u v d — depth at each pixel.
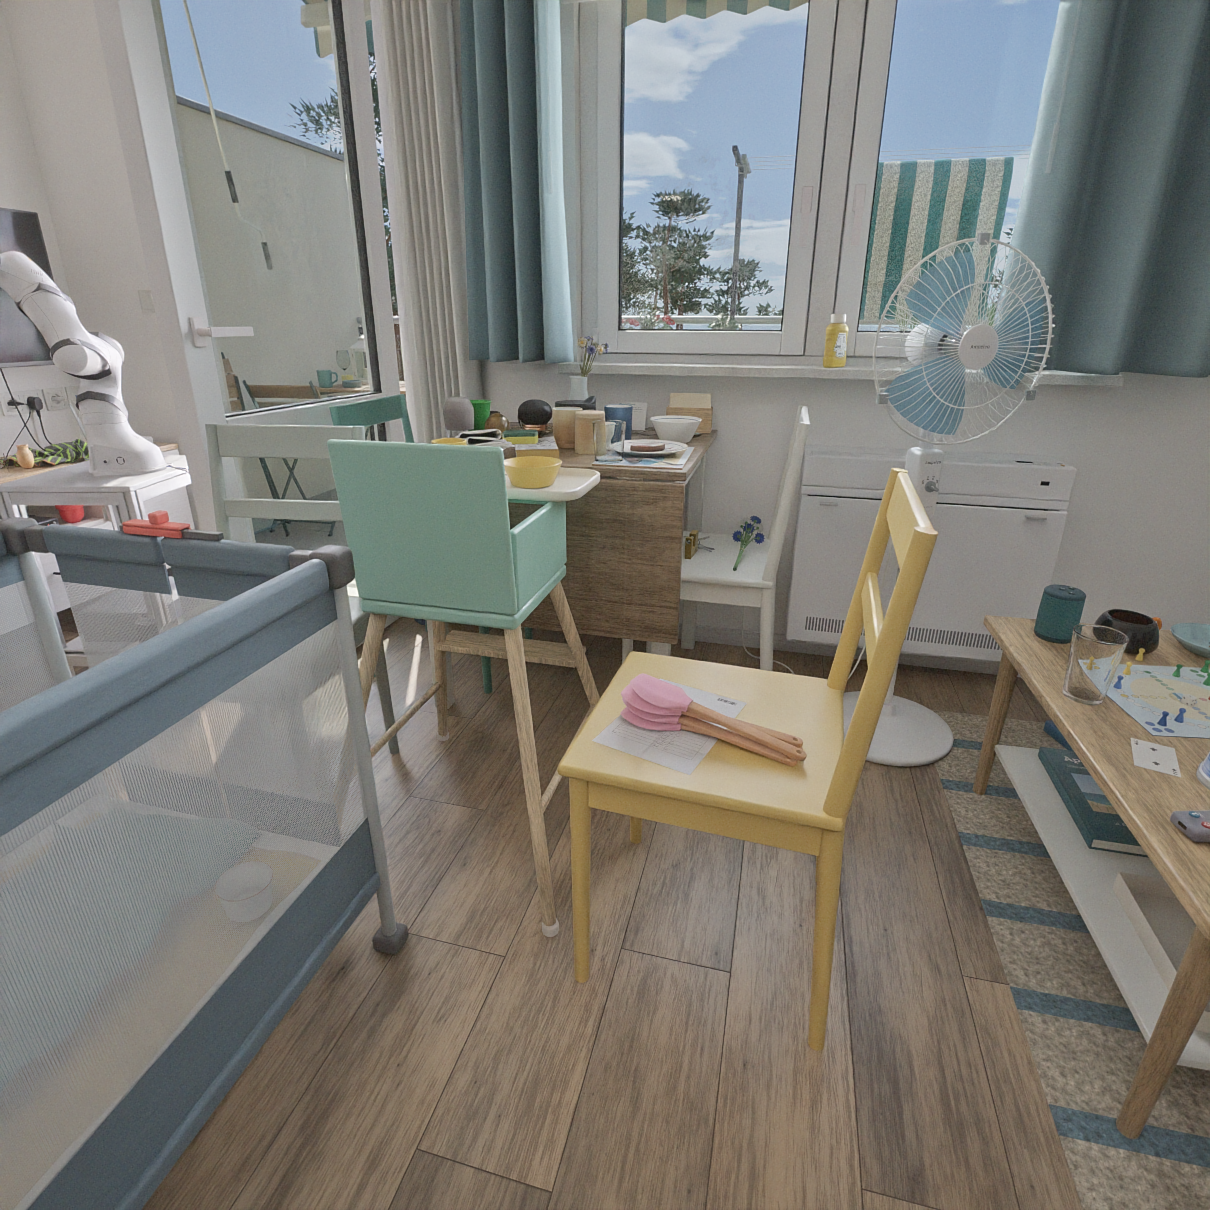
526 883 1.390
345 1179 0.899
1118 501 1.966
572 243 2.107
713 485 2.257
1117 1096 0.991
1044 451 1.972
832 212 1.944
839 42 1.803
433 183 2.019
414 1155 0.927
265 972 0.915
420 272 2.105
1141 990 0.996
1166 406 1.855
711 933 1.275
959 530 1.909
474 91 1.913
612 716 1.141
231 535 1.790
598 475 1.487
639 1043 1.077
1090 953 1.224
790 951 1.237
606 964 1.212
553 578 1.390
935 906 1.332
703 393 2.163
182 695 0.742
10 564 1.124
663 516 1.576
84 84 2.331
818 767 1.011
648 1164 0.918
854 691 2.121
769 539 2.071
